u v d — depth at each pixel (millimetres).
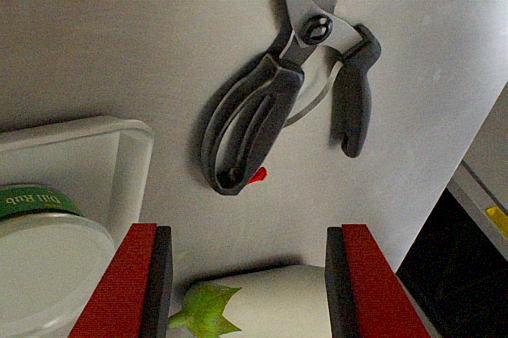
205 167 615
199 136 609
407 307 104
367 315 102
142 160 561
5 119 515
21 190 546
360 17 598
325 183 728
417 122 726
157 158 605
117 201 600
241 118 616
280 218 734
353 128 661
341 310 107
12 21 468
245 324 726
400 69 662
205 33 541
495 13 667
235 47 562
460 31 663
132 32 513
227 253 735
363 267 113
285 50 573
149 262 115
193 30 534
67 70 510
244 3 538
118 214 607
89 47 506
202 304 714
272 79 572
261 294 733
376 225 821
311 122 658
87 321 101
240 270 765
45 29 482
